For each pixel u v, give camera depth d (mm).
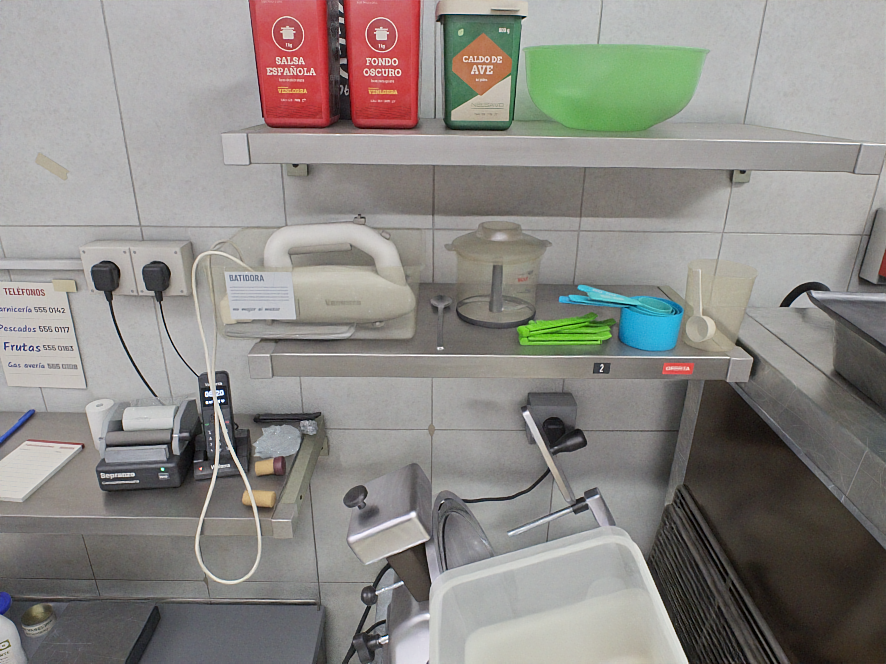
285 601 1295
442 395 1145
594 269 1051
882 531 558
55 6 884
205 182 987
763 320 895
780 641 717
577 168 984
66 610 1229
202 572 1311
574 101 717
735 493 833
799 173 990
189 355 1108
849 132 965
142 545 1281
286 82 708
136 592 1333
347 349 792
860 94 942
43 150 964
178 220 1010
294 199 999
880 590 556
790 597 699
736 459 832
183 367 1118
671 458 1206
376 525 750
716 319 902
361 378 1130
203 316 1078
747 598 785
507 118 728
